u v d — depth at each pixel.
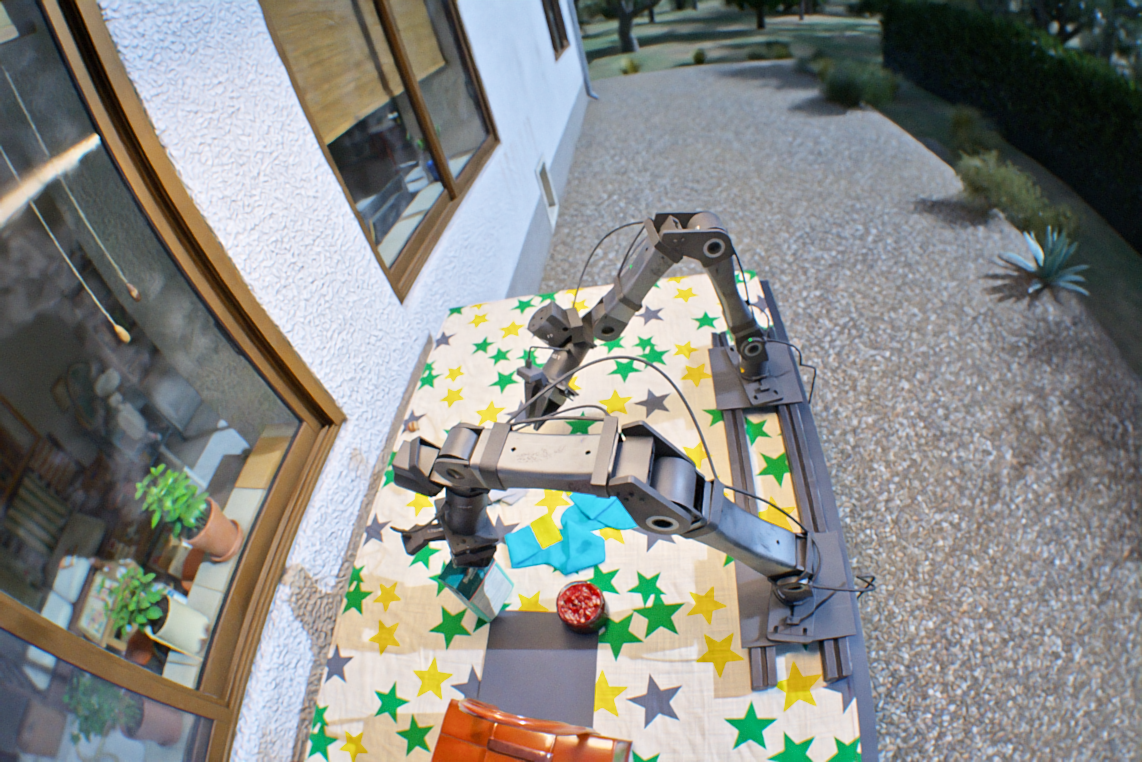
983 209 2.740
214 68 0.669
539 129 3.340
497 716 0.437
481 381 1.271
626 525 0.900
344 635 0.827
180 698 0.515
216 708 0.581
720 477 0.934
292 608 0.842
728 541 0.550
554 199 3.600
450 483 0.596
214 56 0.660
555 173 3.722
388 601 0.871
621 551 0.868
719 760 0.579
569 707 0.680
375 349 1.287
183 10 0.545
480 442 0.549
